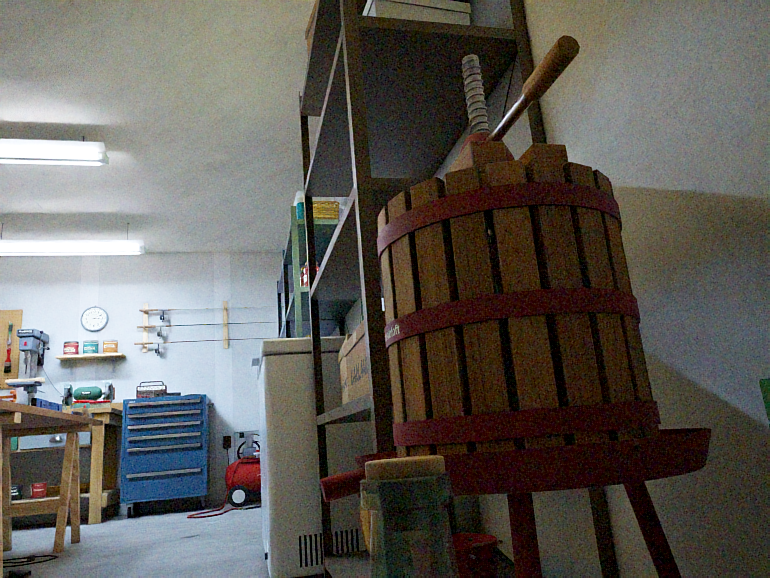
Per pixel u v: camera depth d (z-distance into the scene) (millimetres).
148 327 5549
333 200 3796
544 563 1397
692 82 909
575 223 698
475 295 670
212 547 2987
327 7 1719
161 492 4853
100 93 3225
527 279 661
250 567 2401
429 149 1909
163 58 2986
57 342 5396
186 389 5544
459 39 1385
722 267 861
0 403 2270
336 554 1880
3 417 2427
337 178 2062
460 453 592
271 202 4858
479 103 891
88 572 2597
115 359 5471
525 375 636
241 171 4271
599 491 1151
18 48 2826
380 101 1612
